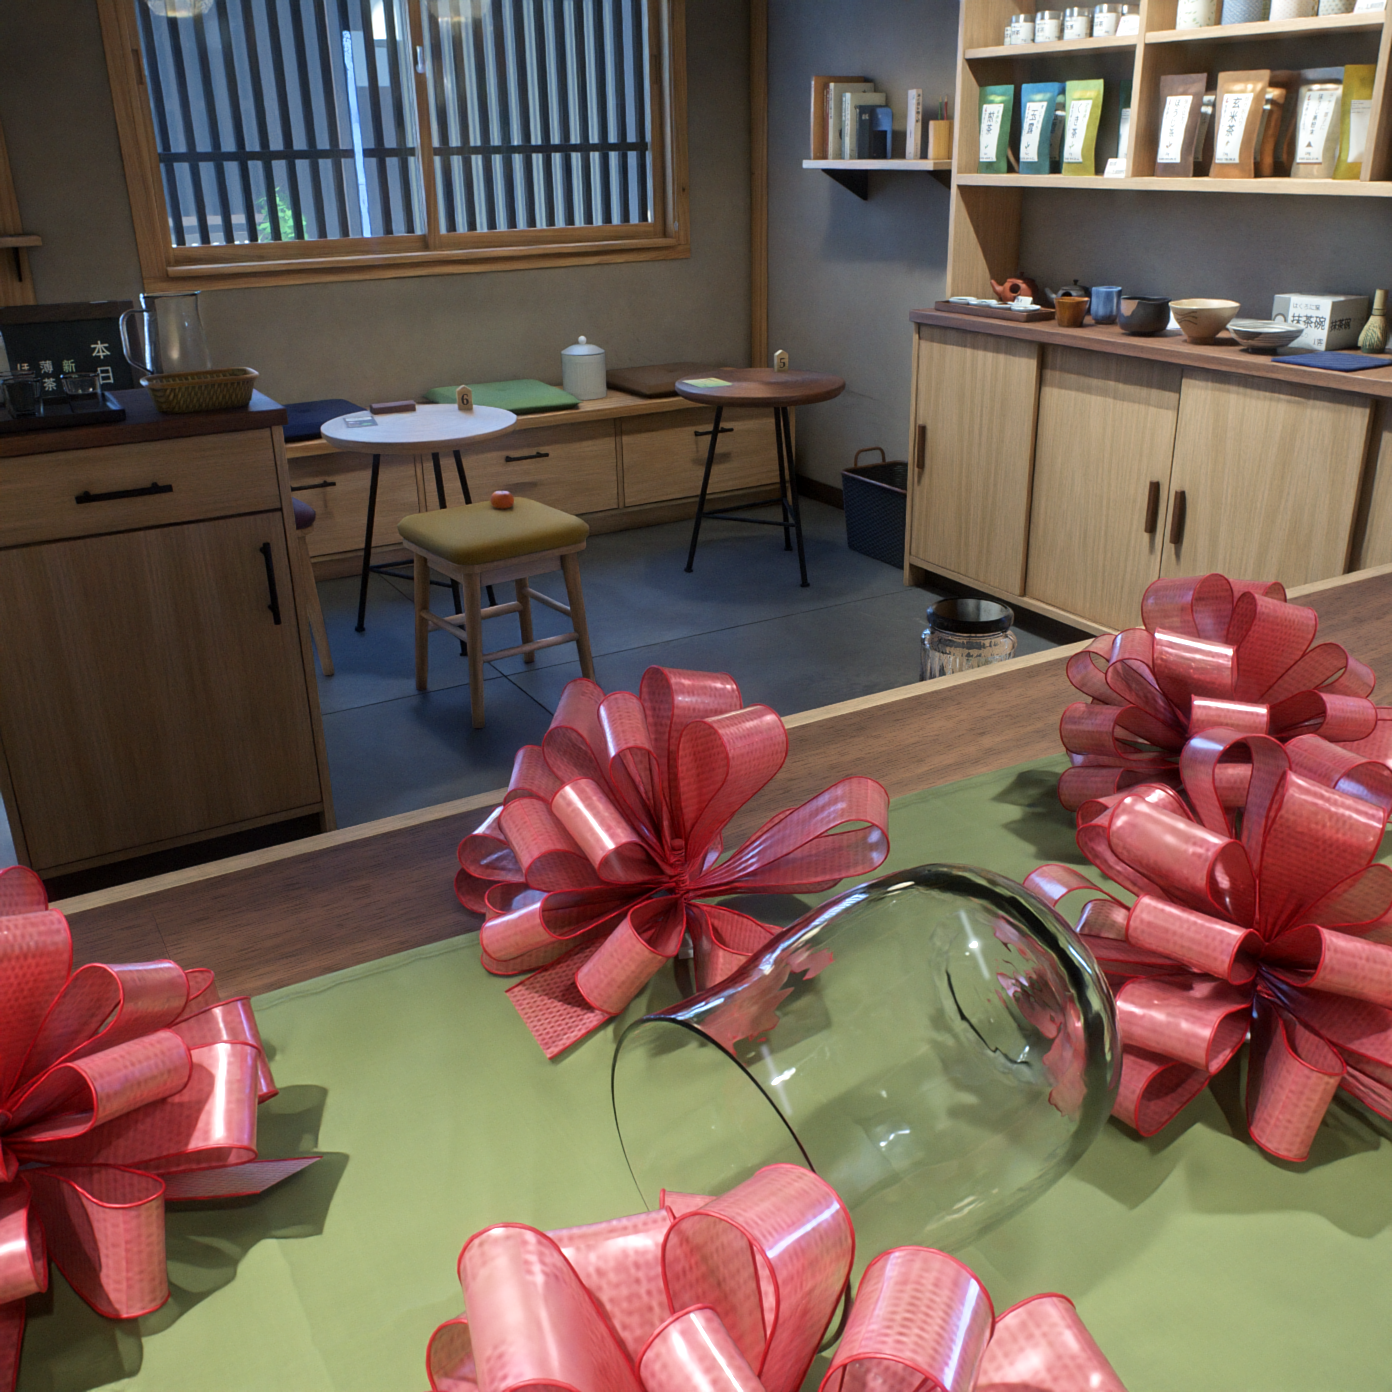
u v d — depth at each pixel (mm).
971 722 603
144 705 2247
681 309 4745
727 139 4626
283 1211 333
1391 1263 311
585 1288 225
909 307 4128
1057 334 3139
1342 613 728
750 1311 231
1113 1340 291
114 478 2112
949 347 3499
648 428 4345
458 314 4355
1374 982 327
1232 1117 358
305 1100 371
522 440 4142
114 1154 315
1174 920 343
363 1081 378
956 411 3526
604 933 434
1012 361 3310
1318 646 485
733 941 408
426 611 3097
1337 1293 303
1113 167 3081
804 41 4307
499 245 4397
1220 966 337
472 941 443
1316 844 352
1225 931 339
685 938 436
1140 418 3027
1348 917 362
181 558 2201
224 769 2351
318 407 4031
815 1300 217
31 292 3733
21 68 3563
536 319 4491
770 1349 207
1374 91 2495
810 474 4780
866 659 3326
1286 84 2769
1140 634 506
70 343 3460
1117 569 3180
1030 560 3431
